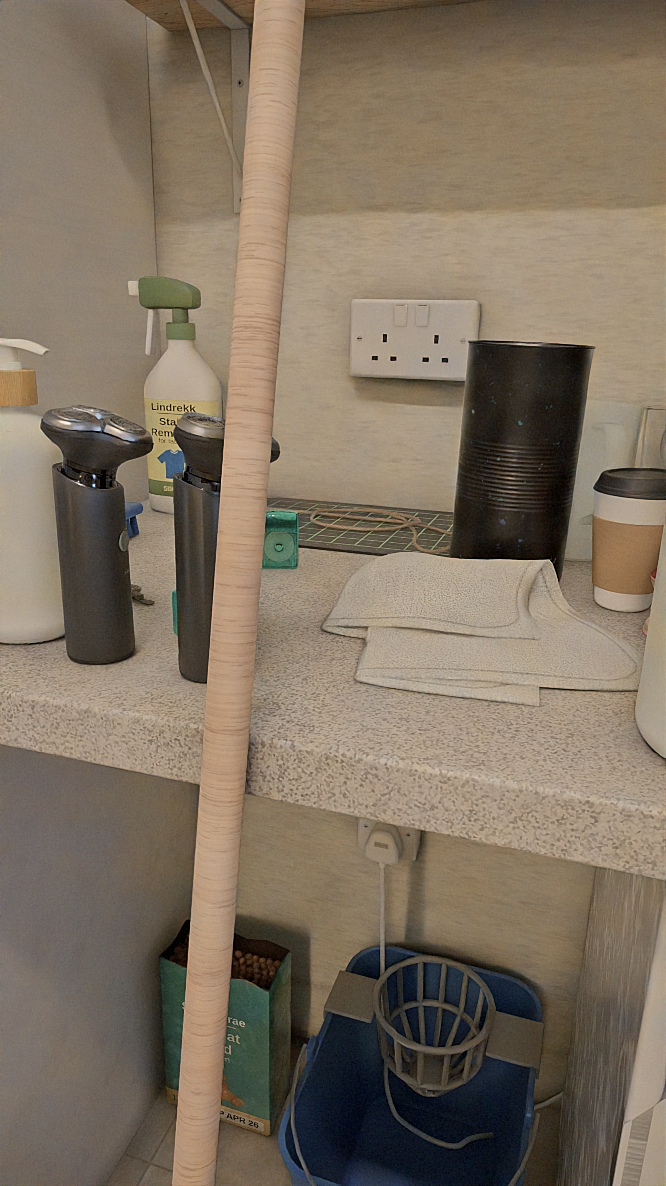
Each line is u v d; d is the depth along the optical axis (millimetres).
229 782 411
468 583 597
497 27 827
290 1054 1292
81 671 504
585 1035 861
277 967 1150
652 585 625
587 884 1081
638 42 793
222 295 1002
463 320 888
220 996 427
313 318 974
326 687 489
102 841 981
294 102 379
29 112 772
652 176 822
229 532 397
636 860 379
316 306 969
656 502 594
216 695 406
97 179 882
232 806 414
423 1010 1170
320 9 853
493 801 394
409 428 977
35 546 519
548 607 624
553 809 385
